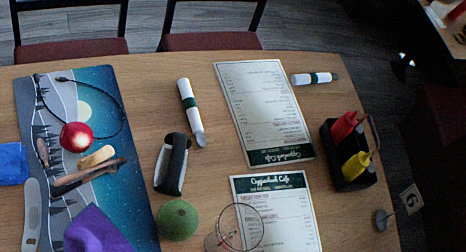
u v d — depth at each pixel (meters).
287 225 1.067
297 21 2.242
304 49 2.170
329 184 1.106
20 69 1.225
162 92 1.197
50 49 1.583
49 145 1.142
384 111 2.053
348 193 1.096
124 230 1.068
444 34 1.388
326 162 1.128
